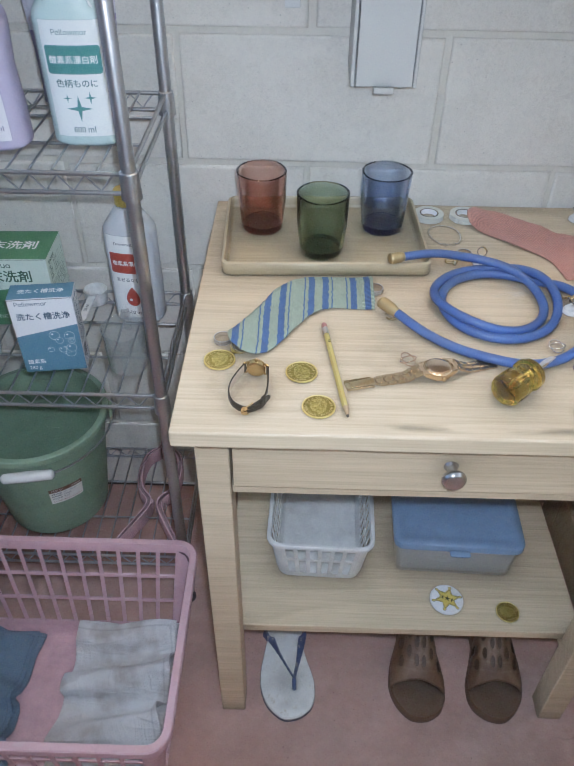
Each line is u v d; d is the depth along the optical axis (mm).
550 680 1207
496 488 856
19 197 1198
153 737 1196
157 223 1224
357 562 1186
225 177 1165
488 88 1062
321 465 837
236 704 1260
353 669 1334
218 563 977
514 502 1250
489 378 840
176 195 1159
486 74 1049
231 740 1234
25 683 1295
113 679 1256
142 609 1334
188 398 808
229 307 945
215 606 1049
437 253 999
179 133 1119
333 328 912
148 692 1264
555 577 1239
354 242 1070
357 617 1176
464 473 840
